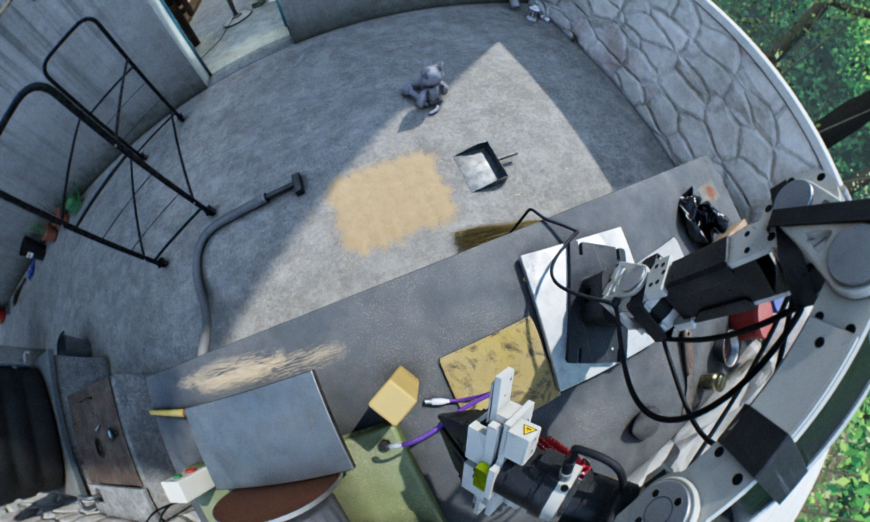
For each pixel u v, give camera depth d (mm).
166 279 1250
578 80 1655
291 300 1244
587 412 410
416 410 413
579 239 468
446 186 1389
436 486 380
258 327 1208
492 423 208
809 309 278
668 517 71
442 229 1337
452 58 1655
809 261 70
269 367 423
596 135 1519
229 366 419
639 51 1289
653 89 1369
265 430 290
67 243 1296
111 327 1149
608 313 361
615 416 405
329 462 284
